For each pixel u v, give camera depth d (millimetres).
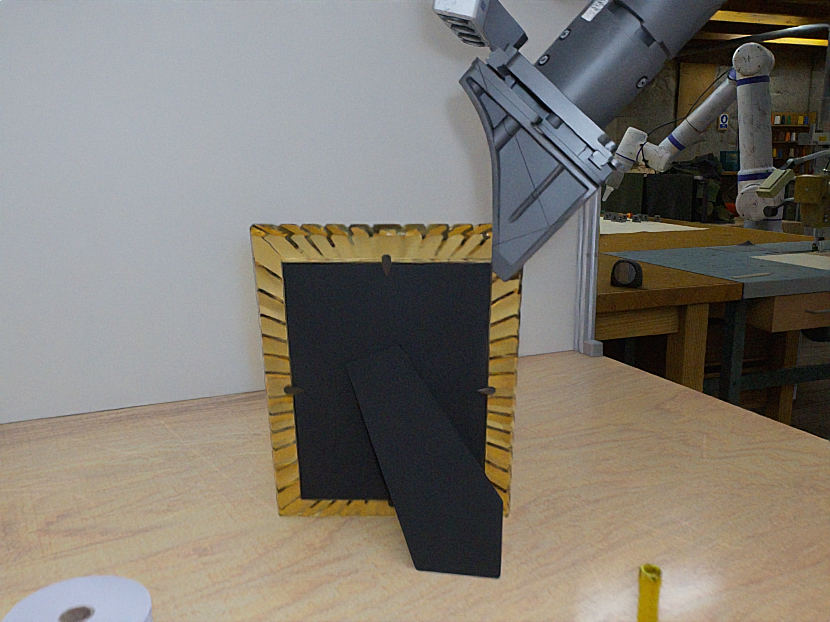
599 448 680
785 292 1976
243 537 524
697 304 1903
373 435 487
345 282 472
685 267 2179
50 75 708
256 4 771
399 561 493
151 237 771
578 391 842
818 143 8749
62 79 712
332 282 472
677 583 467
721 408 784
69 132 723
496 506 472
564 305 997
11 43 691
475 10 412
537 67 436
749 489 596
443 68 867
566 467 639
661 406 791
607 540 519
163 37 741
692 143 11389
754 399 3085
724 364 2078
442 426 479
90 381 772
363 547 510
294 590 460
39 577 476
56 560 495
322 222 841
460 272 468
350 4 810
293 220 828
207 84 766
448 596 454
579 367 935
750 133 3265
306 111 812
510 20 439
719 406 791
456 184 900
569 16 921
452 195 901
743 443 690
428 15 848
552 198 443
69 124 722
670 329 1920
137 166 753
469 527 475
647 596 341
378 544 514
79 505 573
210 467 641
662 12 407
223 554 502
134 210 759
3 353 735
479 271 467
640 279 1850
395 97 849
